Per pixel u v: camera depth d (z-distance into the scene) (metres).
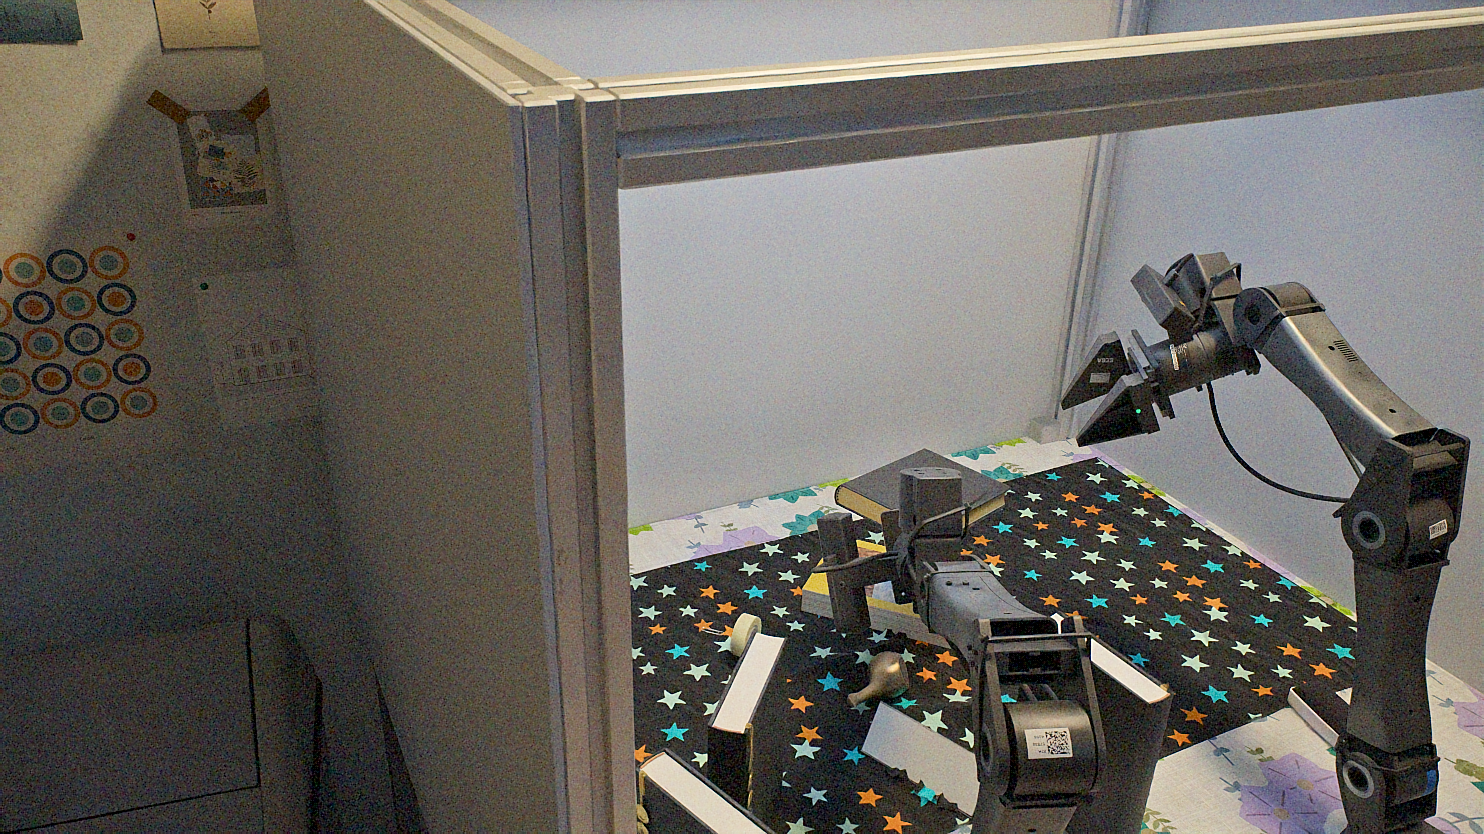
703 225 1.669
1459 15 0.728
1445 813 1.342
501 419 0.589
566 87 0.505
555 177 0.494
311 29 0.938
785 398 1.859
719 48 1.570
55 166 1.377
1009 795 0.863
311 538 1.705
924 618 1.106
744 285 1.740
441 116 0.583
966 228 1.875
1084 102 0.611
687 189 1.635
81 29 1.330
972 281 1.926
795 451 1.913
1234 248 1.741
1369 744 1.219
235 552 1.666
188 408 1.555
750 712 1.139
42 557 1.557
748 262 1.726
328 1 0.833
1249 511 1.808
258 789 1.394
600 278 0.523
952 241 1.874
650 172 0.512
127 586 1.621
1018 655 0.915
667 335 1.718
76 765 1.360
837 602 1.246
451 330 0.662
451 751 0.992
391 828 1.987
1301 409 1.688
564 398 0.540
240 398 1.576
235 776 1.392
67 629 1.611
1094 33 1.825
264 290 1.532
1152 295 1.322
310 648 1.780
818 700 1.484
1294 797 1.357
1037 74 0.579
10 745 1.351
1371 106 1.511
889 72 0.546
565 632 0.596
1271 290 1.258
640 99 0.496
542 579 0.577
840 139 0.546
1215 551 1.805
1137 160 1.880
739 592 1.686
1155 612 1.663
